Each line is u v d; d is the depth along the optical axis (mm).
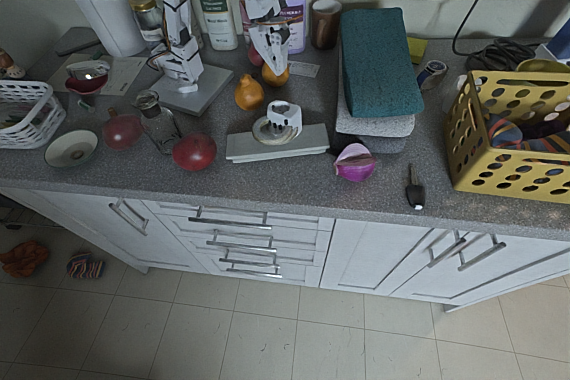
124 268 1417
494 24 748
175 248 973
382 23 611
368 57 548
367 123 507
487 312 1234
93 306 1326
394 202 509
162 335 1244
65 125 660
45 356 1228
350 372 1138
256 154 554
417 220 504
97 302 1334
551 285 1284
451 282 913
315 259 875
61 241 1515
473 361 1142
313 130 579
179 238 878
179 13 557
